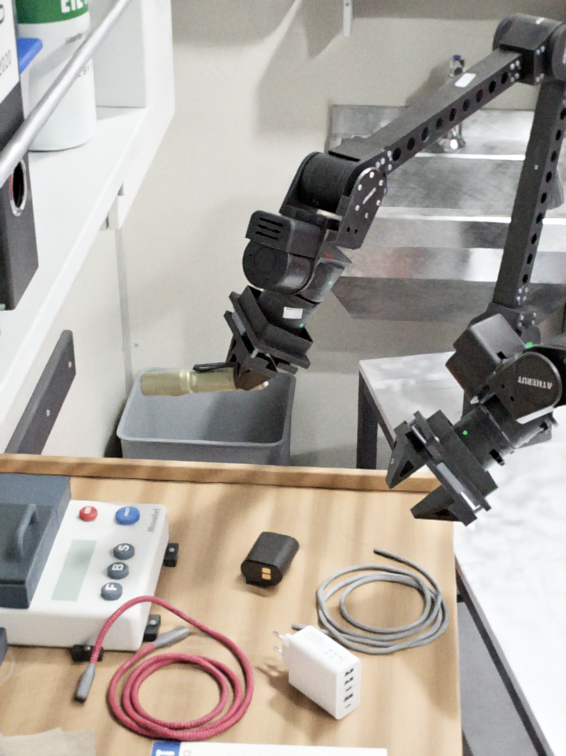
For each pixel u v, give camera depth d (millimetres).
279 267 1353
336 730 1289
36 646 1393
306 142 2399
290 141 2401
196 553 1527
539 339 1826
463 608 2159
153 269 2547
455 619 1428
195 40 2327
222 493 1628
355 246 1407
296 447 2713
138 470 1648
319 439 2699
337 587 1467
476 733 1923
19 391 1894
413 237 2067
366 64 2322
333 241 1374
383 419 1986
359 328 2570
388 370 2073
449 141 2301
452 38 2287
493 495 1786
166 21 1896
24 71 963
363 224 1404
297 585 1477
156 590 1471
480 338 1356
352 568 1495
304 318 1431
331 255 1414
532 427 1362
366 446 2149
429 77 2323
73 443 2235
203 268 2537
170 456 2404
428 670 1360
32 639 1383
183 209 2482
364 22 2287
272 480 1638
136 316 2599
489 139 2342
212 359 2631
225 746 1269
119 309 2571
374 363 2092
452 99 1519
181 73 2358
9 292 770
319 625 1420
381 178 1403
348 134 2365
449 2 2259
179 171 2447
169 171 2449
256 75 2348
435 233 2061
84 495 1626
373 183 1394
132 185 1698
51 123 982
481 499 1375
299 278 1372
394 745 1272
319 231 1375
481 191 2298
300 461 2728
